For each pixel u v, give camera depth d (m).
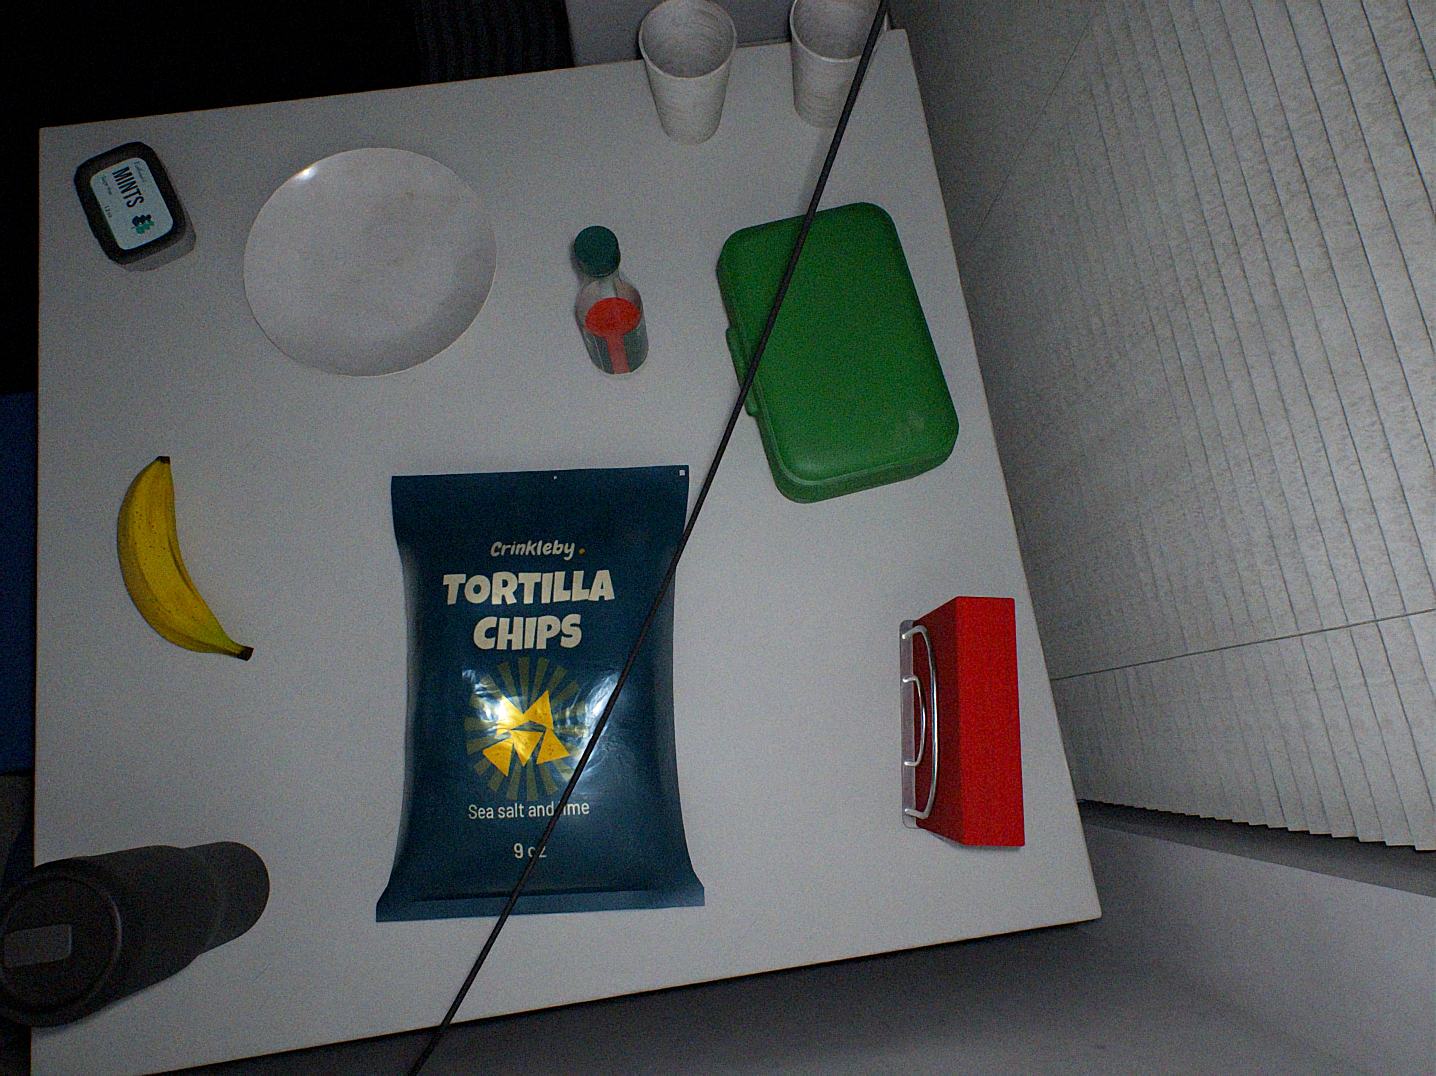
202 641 0.658
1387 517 0.465
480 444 0.721
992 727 0.554
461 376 0.733
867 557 0.706
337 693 0.679
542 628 0.621
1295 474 0.532
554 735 0.597
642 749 0.609
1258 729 0.604
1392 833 0.493
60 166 0.768
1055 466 0.845
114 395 0.726
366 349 0.727
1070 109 0.730
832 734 0.677
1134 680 0.759
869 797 0.668
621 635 0.618
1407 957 0.442
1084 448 0.782
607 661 0.610
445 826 0.597
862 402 0.654
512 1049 0.747
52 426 0.720
